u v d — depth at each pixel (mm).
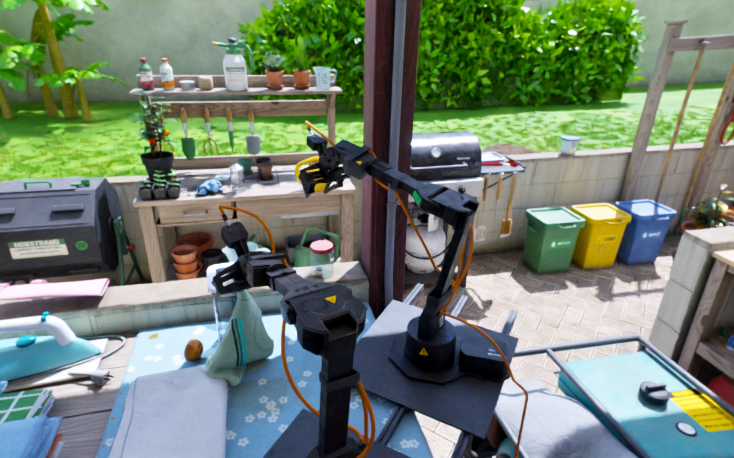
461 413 1063
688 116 8459
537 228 3318
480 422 1041
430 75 8814
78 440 1041
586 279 3360
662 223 3422
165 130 2559
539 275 3394
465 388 1132
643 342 1765
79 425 1077
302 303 656
